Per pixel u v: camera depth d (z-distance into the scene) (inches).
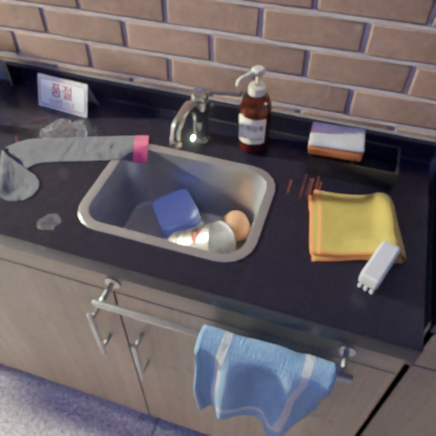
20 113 43.22
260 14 34.98
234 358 31.18
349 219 34.02
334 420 40.48
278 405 33.62
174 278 31.02
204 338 31.50
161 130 41.53
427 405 38.33
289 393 31.58
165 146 40.06
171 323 32.55
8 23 42.79
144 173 41.48
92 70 43.78
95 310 38.01
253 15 35.10
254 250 32.57
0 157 39.12
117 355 45.63
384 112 37.39
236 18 35.68
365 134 38.63
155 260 32.00
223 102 41.31
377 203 34.57
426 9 31.07
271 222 34.30
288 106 39.93
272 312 29.65
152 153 39.84
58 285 38.52
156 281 31.44
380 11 32.05
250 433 49.69
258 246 32.81
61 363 52.85
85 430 58.45
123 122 42.30
